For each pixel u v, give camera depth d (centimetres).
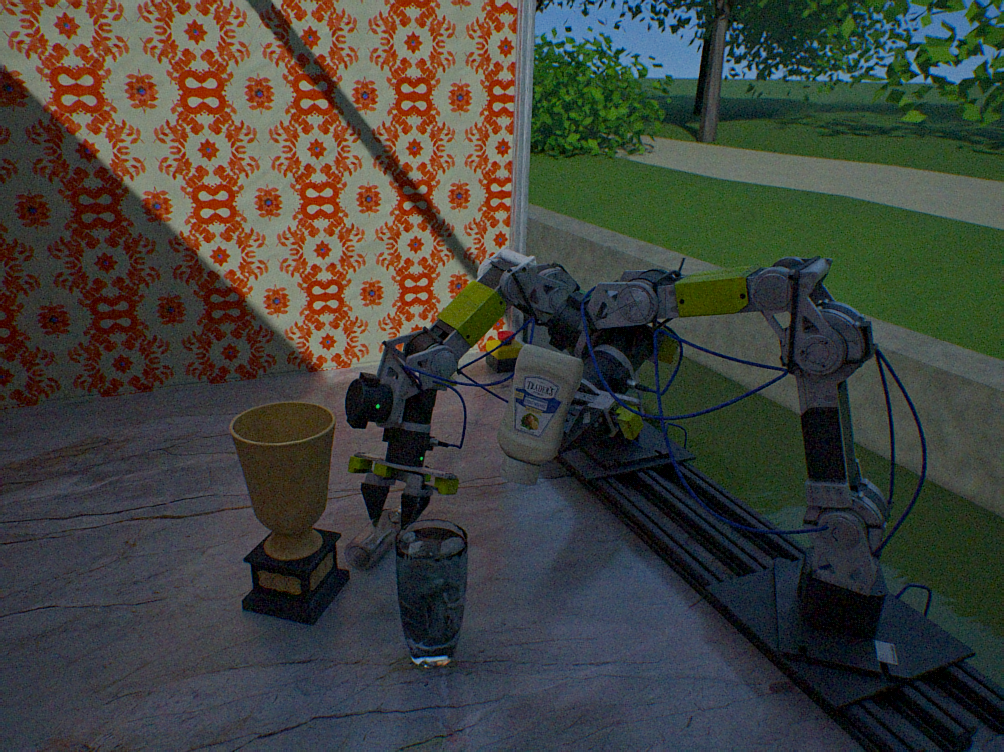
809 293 74.9
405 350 106.0
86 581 95.5
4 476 119.0
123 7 128.2
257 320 155.5
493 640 87.7
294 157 147.6
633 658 85.7
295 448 81.5
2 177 129.5
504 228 171.0
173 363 151.7
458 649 86.2
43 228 134.5
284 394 152.4
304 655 84.6
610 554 104.3
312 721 76.0
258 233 149.7
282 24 138.8
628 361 88.9
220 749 72.6
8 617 88.9
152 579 96.3
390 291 165.1
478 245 169.8
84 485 117.2
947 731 74.0
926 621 87.6
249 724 75.4
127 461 124.7
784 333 77.3
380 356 169.4
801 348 76.7
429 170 159.4
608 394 84.8
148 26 130.6
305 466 83.4
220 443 131.7
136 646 85.1
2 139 127.7
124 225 139.6
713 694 81.0
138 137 135.7
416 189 159.6
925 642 84.2
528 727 76.1
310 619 88.8
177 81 135.1
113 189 136.9
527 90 159.3
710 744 74.9
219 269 149.1
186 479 119.9
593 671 83.6
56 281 138.2
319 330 161.6
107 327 144.4
